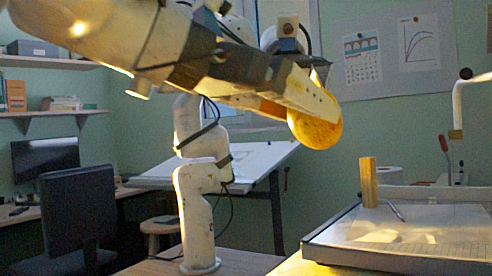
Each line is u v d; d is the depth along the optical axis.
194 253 1.032
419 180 1.941
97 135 3.266
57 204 1.684
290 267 0.600
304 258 0.604
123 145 3.356
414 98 1.921
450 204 0.746
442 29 1.799
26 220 1.901
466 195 0.757
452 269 0.474
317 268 0.587
